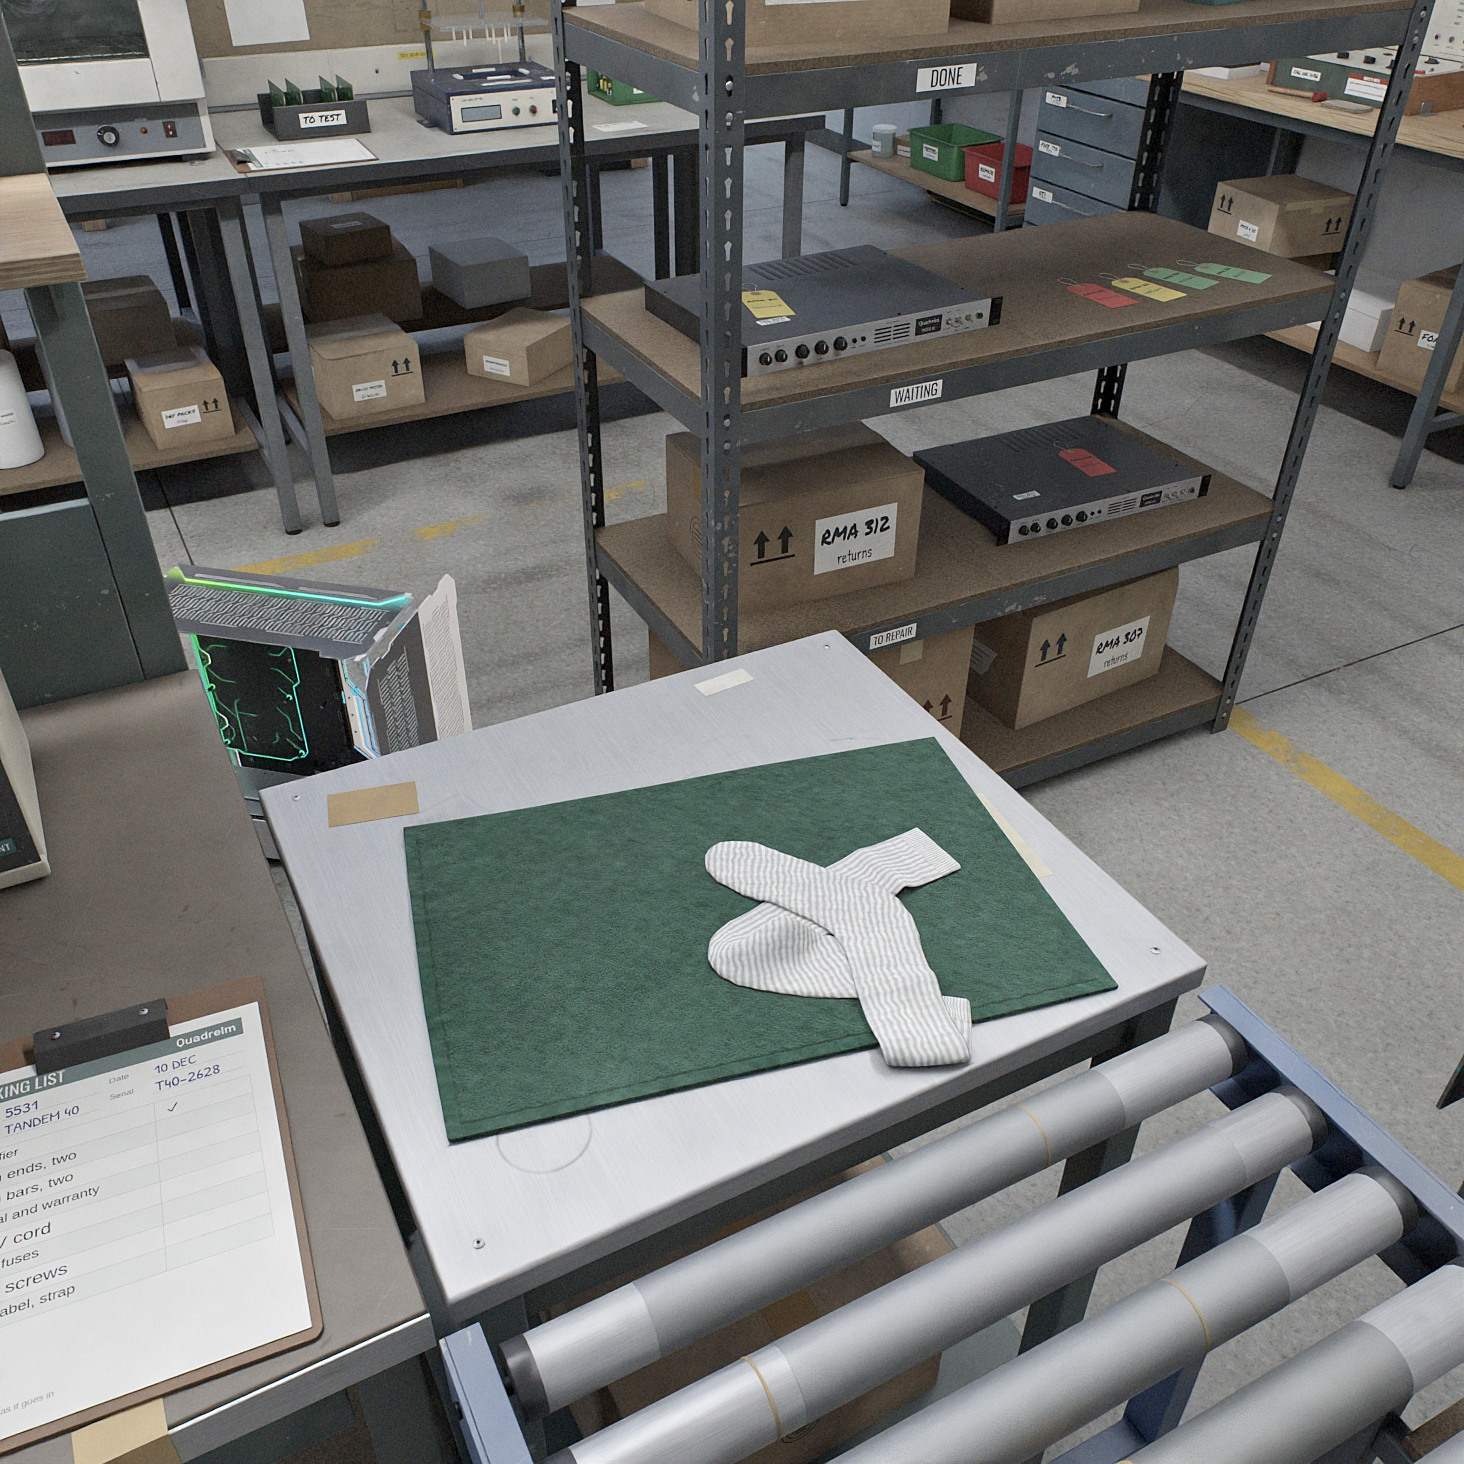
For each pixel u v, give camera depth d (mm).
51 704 1332
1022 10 1817
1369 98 3576
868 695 1354
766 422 1849
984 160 5324
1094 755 2638
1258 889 2405
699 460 2187
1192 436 4036
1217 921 2337
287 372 4433
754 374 1898
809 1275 854
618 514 3603
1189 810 2586
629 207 6109
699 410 1844
